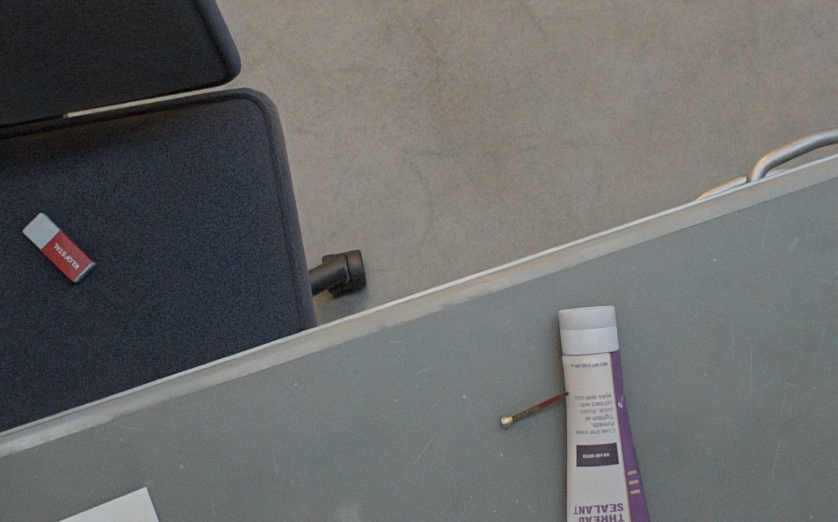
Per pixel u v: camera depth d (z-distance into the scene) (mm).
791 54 1325
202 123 839
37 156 828
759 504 512
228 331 807
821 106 1316
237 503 510
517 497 511
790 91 1319
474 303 524
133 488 510
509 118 1311
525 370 519
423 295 535
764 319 524
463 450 514
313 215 1293
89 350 810
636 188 1301
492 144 1307
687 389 519
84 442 513
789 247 529
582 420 494
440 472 512
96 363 808
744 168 1305
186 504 509
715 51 1325
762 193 536
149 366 800
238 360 525
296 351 523
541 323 522
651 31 1328
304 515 509
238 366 522
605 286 525
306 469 512
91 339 811
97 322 811
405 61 1320
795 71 1322
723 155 1307
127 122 841
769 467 514
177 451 513
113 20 664
